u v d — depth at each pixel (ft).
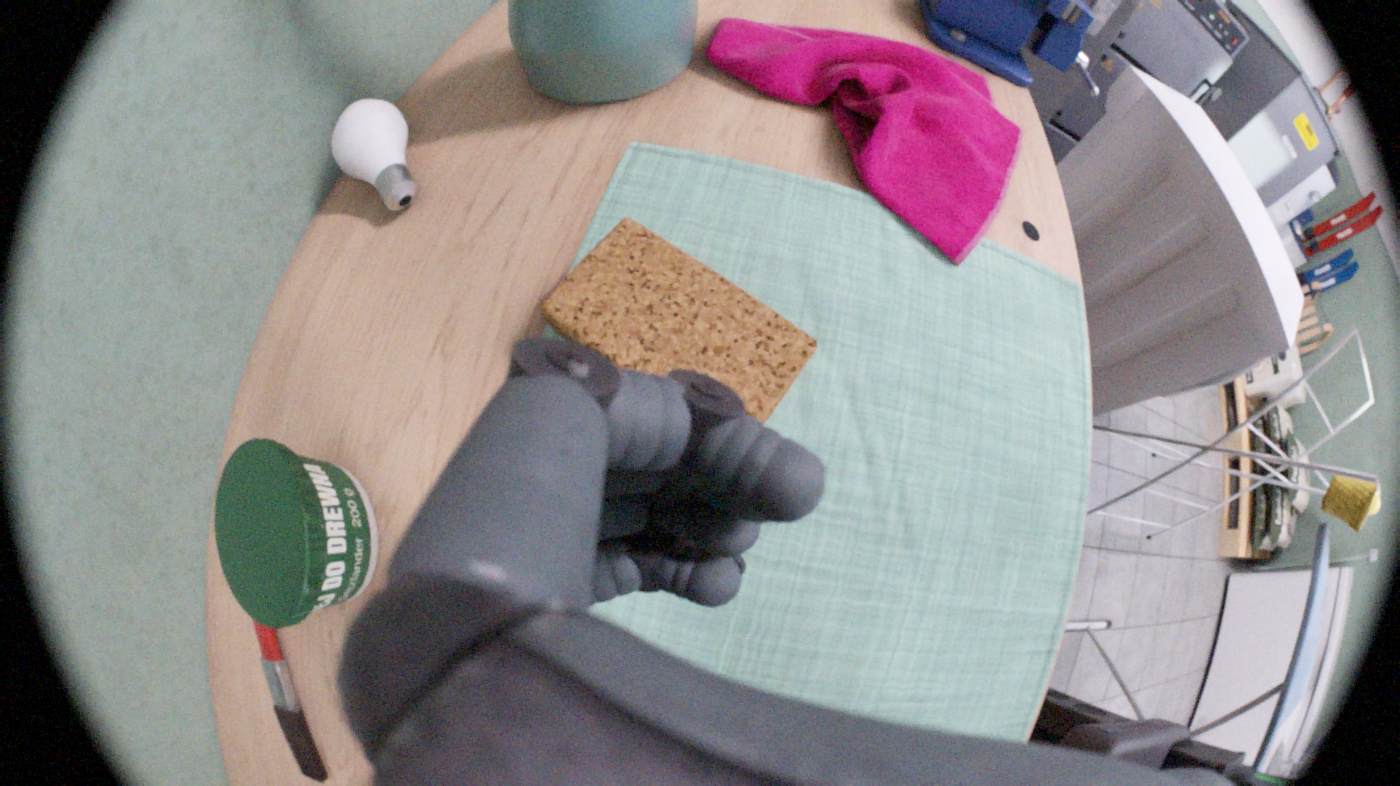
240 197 0.503
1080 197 2.278
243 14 0.262
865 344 0.696
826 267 0.730
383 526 0.581
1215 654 2.591
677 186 0.765
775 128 0.828
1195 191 1.287
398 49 0.762
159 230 0.310
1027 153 0.890
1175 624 2.973
